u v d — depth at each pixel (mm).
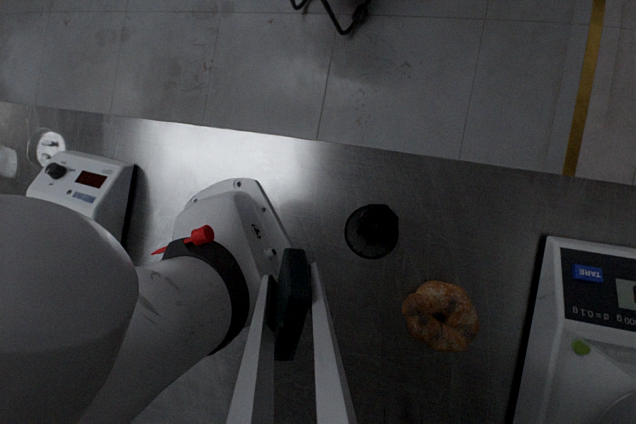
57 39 1766
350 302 429
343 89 1334
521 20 1155
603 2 1081
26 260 108
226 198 408
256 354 137
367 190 422
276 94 1413
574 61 1111
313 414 443
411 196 407
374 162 420
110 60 1663
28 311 102
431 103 1241
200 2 1516
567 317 306
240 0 1459
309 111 1373
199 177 489
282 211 454
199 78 1518
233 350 475
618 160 1078
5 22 1890
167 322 241
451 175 395
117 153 532
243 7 1455
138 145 520
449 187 395
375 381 420
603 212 352
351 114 1325
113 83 1657
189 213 410
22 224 116
